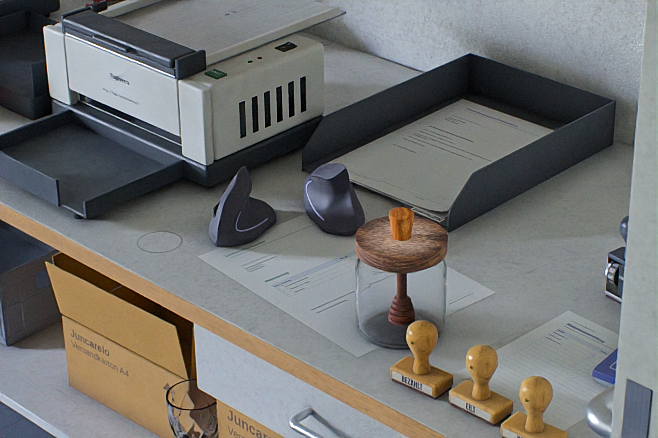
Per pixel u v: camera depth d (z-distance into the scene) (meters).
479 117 2.298
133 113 2.168
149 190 2.096
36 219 2.059
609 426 1.174
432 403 1.690
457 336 1.804
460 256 1.963
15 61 2.512
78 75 2.228
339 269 1.938
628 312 1.057
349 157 2.188
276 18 2.254
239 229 1.982
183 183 2.144
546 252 1.970
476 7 2.361
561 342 1.790
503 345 1.787
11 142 2.213
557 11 2.258
